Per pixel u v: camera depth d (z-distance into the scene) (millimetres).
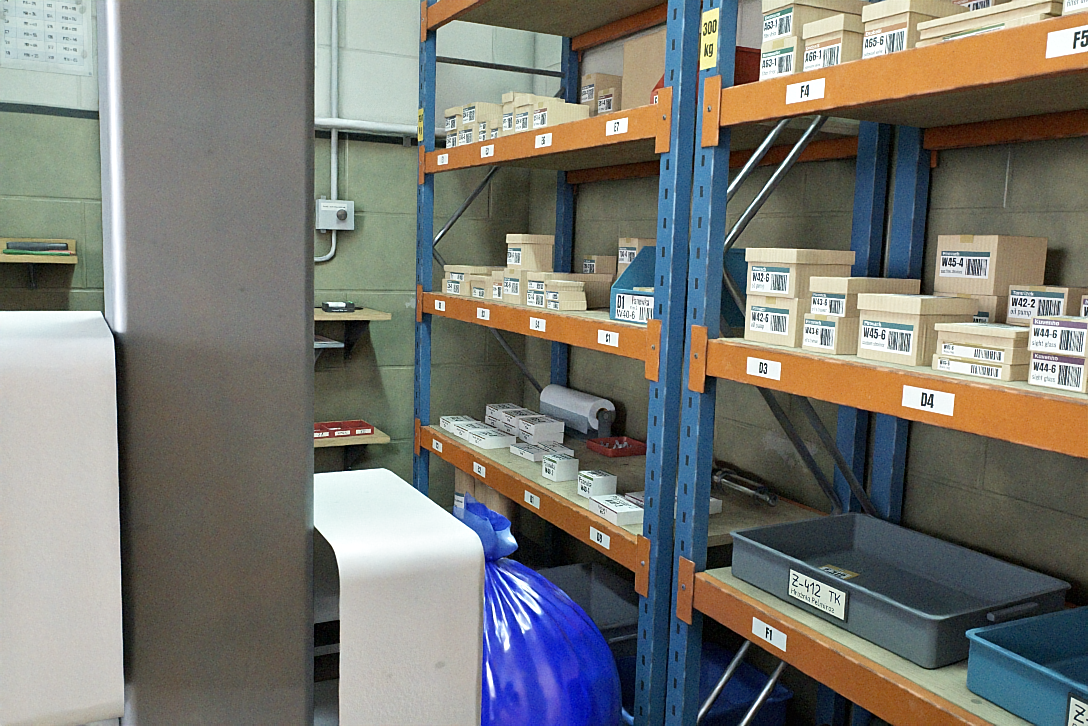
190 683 196
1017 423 1029
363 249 2979
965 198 1673
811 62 1364
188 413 189
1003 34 1030
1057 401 986
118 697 173
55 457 163
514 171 3184
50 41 2512
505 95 2296
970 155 1661
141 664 191
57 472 164
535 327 2070
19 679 165
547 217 3108
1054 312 1295
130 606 189
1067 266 1507
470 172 3112
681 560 1594
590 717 1540
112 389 166
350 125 2822
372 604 194
